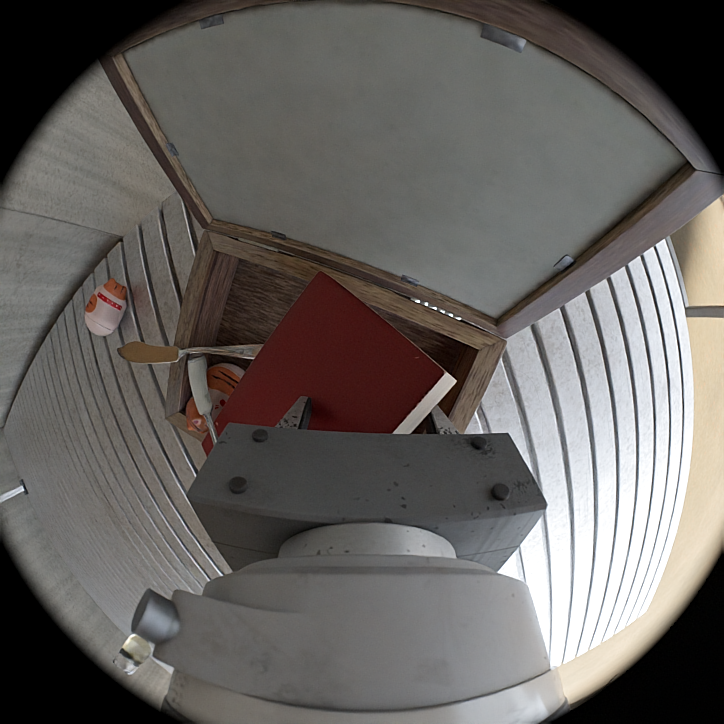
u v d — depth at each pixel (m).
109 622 0.508
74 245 0.264
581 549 0.286
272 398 0.189
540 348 0.275
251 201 0.162
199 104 0.084
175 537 0.340
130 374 0.313
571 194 0.075
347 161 0.109
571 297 0.122
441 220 0.125
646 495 0.268
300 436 0.101
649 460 0.263
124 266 0.300
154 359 0.222
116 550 0.377
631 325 0.250
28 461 0.408
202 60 0.057
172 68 0.058
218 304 0.258
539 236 0.104
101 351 0.315
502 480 0.082
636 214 0.061
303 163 0.117
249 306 0.268
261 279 0.262
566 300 0.126
